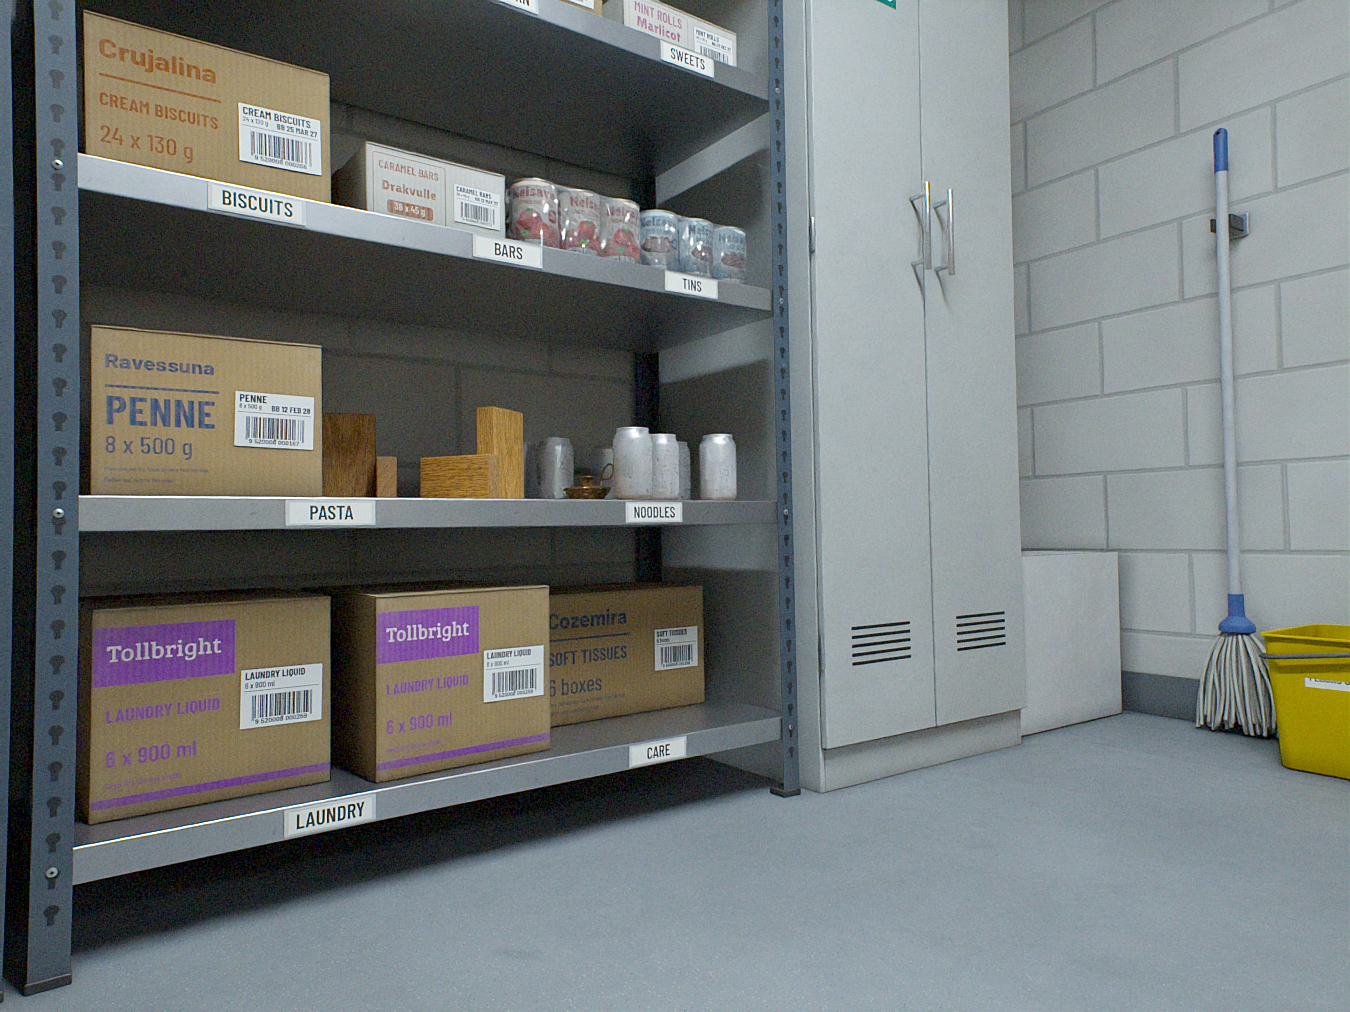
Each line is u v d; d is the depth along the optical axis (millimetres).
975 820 1454
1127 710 2297
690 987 938
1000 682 1895
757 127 1759
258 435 1166
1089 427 2385
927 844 1347
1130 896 1156
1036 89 2521
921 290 1796
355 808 1164
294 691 1204
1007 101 1987
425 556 1701
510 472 1462
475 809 1555
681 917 1106
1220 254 2068
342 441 1474
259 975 989
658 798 1597
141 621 1106
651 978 958
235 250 1239
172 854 1048
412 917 1124
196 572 1480
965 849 1325
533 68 1511
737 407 1801
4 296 975
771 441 1719
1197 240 2176
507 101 1623
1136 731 2070
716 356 1857
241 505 1102
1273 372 2044
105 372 1084
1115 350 2331
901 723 1712
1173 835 1380
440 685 1272
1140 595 2275
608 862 1293
